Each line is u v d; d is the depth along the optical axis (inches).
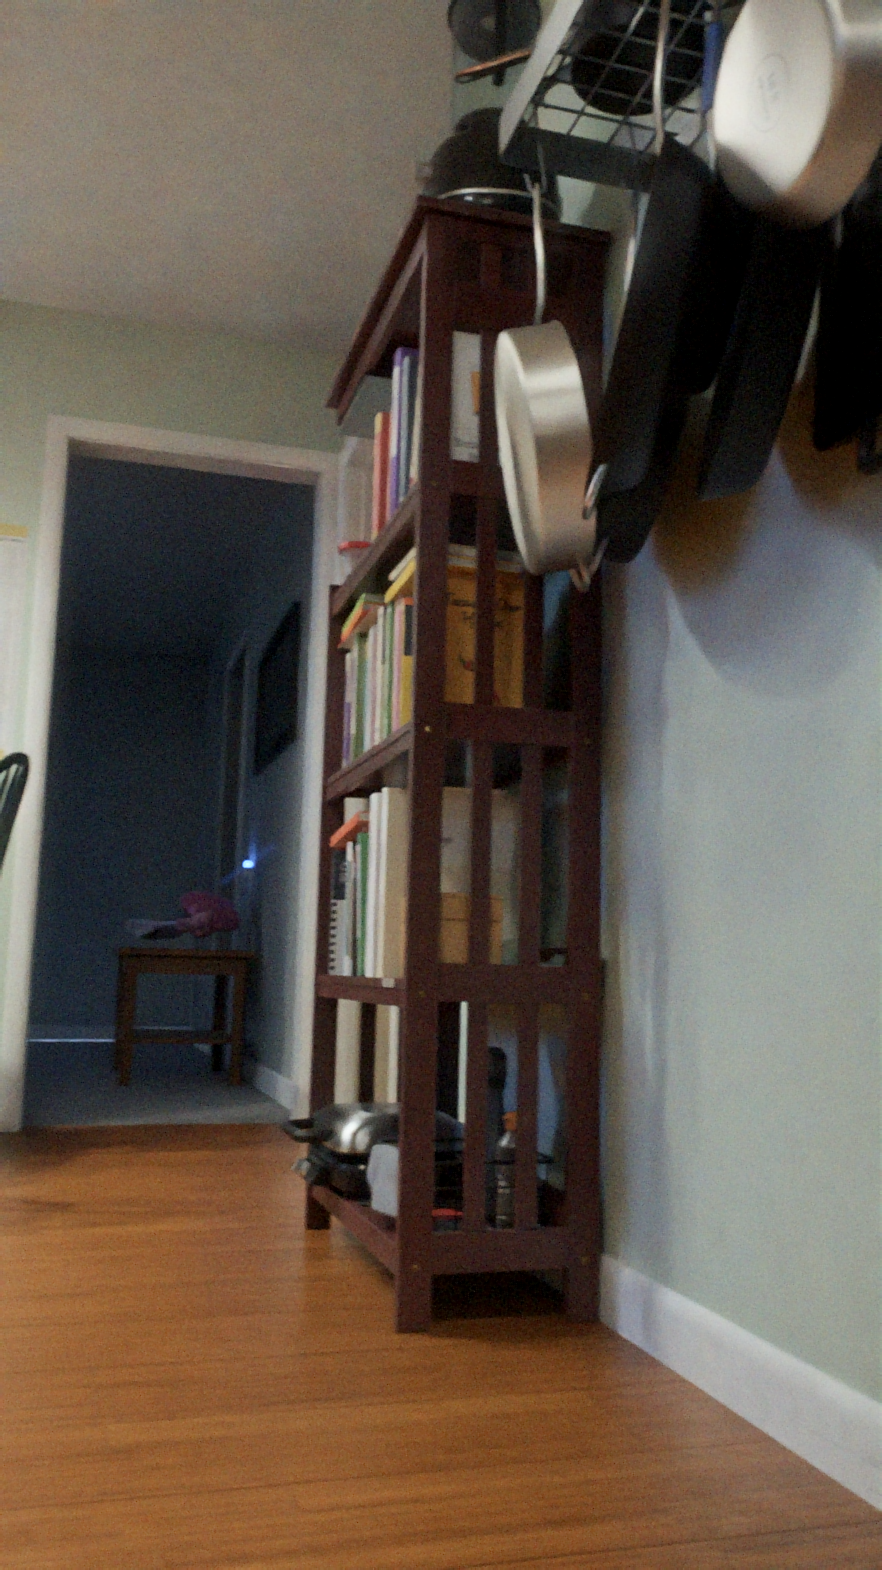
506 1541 41.33
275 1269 77.79
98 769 311.87
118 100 115.33
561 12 60.13
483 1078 68.06
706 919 60.48
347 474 156.84
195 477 204.04
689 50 62.71
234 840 269.85
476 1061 68.08
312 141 120.43
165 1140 133.74
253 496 211.71
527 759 71.30
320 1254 82.15
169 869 313.40
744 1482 46.61
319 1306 69.52
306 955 149.65
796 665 54.20
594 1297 67.93
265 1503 43.83
